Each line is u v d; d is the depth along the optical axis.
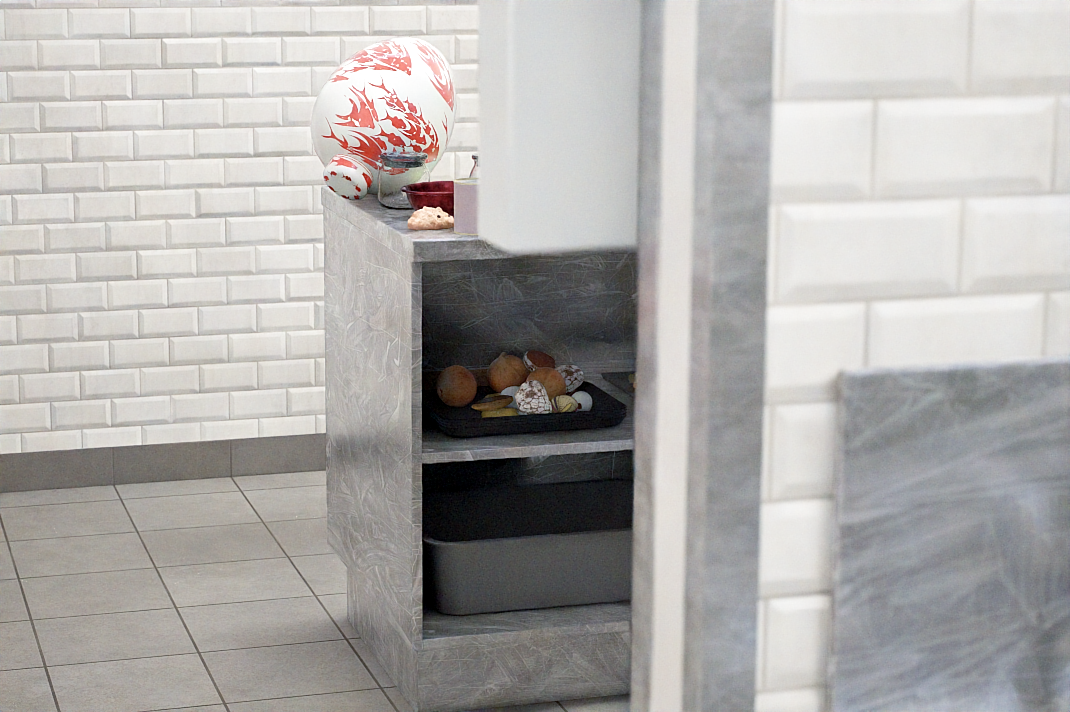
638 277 1.799
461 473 4.809
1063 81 1.710
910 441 1.713
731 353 1.669
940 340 1.722
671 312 1.741
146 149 5.653
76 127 5.592
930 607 1.747
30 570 5.068
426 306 4.713
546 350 4.811
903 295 1.705
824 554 1.729
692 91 1.674
